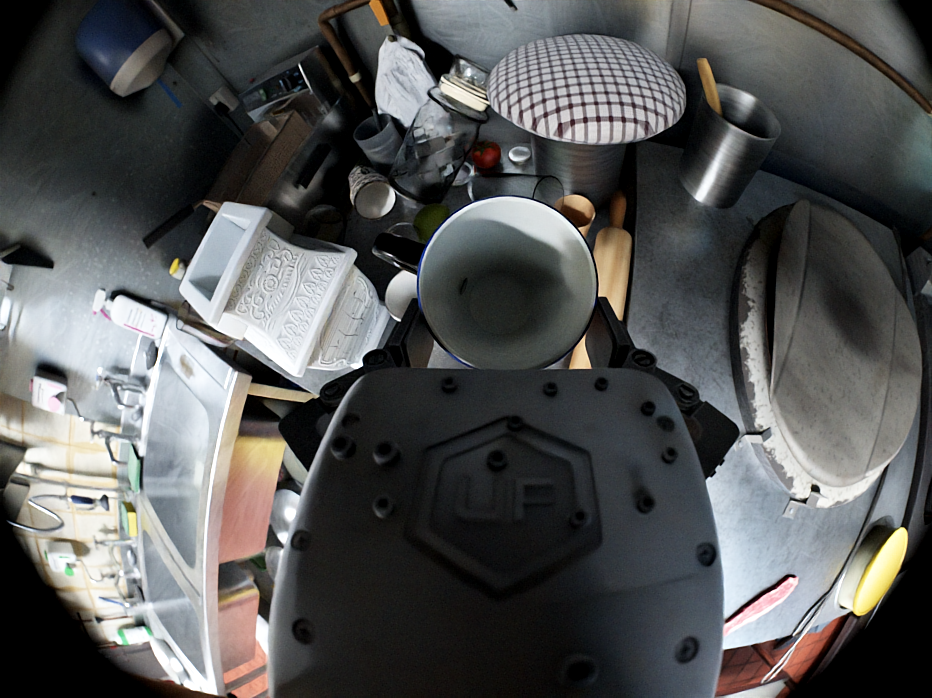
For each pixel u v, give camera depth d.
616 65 0.255
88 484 0.314
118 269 0.527
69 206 0.317
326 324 0.344
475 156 0.535
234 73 0.554
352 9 0.366
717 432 0.074
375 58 0.504
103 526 0.303
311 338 0.312
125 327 0.527
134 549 0.375
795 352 0.235
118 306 0.496
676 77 0.252
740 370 0.267
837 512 0.134
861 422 0.153
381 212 0.578
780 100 0.273
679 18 0.260
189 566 0.350
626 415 0.066
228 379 0.498
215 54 0.478
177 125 0.609
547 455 0.060
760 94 0.291
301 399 0.724
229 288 0.222
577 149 0.355
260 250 0.258
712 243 0.353
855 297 0.217
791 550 0.150
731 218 0.356
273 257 0.275
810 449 0.182
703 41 0.274
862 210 0.293
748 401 0.247
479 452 0.062
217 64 0.515
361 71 0.535
